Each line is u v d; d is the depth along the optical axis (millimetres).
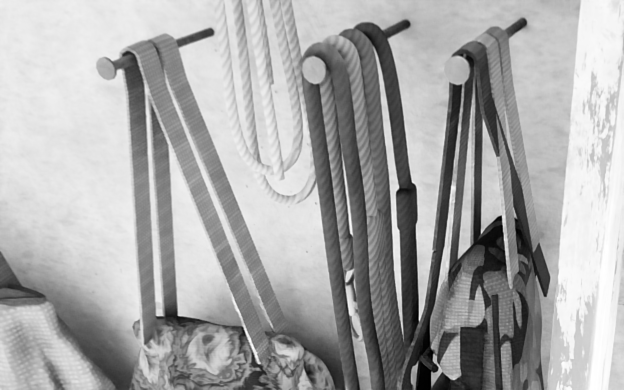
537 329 663
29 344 840
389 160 729
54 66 773
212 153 696
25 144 835
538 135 678
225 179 711
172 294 801
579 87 432
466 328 586
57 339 841
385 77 600
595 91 431
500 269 581
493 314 583
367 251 604
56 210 872
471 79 556
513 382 604
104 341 964
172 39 650
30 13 748
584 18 421
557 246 729
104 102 779
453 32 650
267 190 632
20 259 928
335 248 607
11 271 844
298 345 758
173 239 770
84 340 973
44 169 846
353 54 546
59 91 787
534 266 644
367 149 582
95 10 728
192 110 674
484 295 574
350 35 562
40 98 798
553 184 698
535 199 710
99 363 988
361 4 659
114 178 826
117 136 797
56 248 903
